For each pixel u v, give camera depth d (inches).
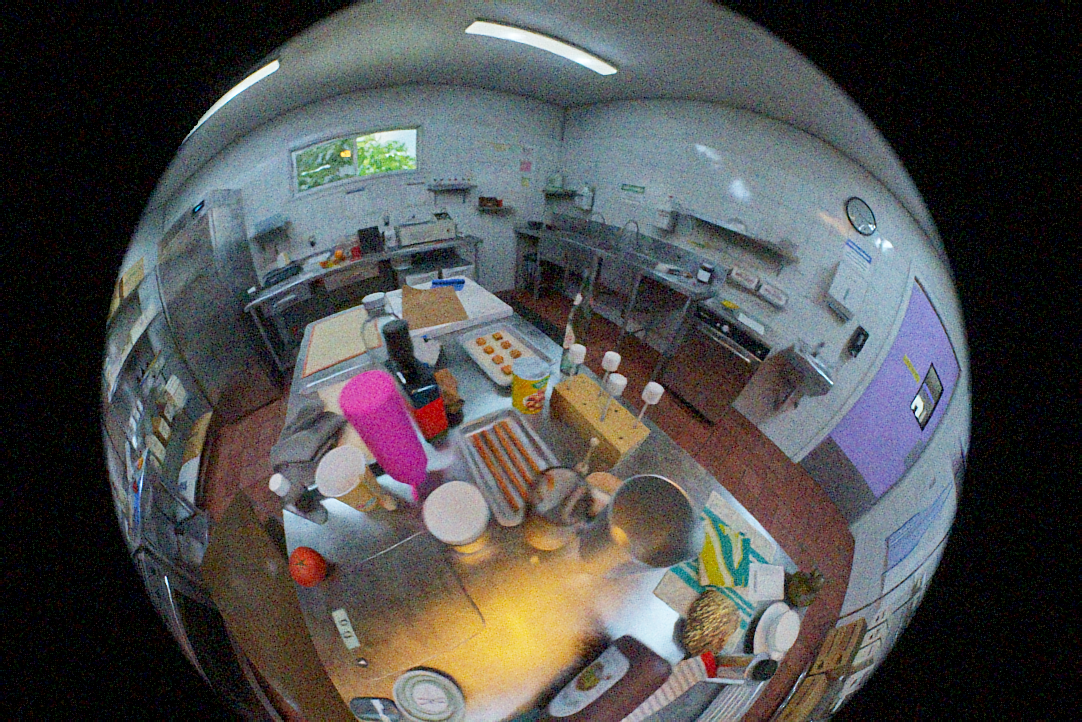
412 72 26.89
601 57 23.68
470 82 43.34
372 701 4.40
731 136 33.82
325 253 65.13
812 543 37.43
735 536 12.85
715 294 65.82
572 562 12.61
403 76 27.74
